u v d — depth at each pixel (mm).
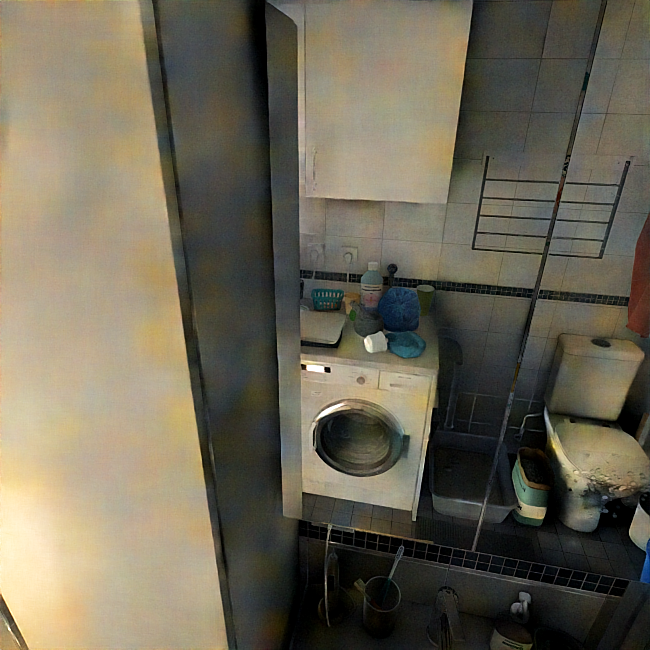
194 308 378
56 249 356
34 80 300
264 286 553
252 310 519
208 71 357
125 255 345
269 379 616
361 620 928
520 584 879
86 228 342
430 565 910
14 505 527
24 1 279
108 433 437
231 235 437
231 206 430
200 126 354
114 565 537
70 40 284
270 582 744
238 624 591
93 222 338
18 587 614
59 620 630
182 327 363
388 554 921
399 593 881
